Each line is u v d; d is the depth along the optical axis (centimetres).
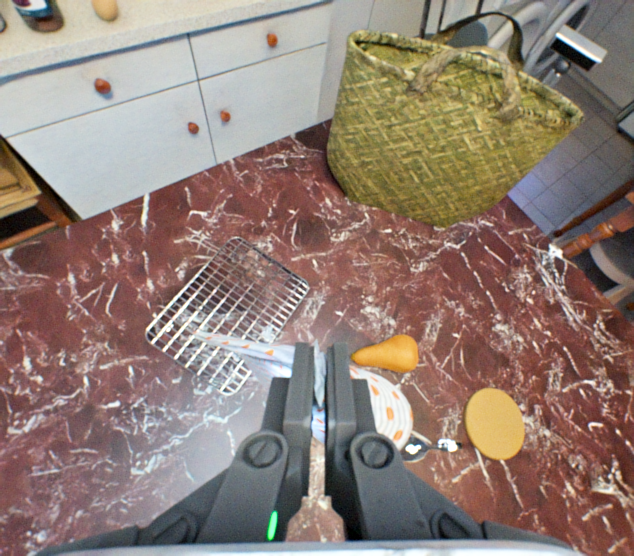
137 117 76.4
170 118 82.0
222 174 71.1
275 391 10.2
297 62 93.6
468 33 117.1
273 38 80.0
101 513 45.4
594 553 56.1
